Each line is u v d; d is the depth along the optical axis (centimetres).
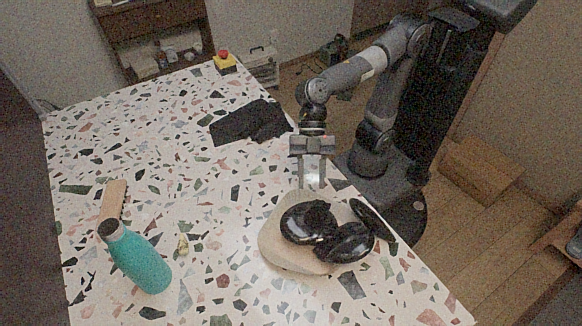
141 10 159.7
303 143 75.0
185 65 195.7
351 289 71.0
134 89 119.6
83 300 70.0
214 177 92.0
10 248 58.8
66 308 68.2
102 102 114.8
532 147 168.9
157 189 89.4
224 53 120.6
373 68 80.7
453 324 66.1
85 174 93.2
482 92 179.9
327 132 217.2
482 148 183.3
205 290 71.2
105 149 99.6
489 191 169.8
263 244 77.4
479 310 142.3
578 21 130.4
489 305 143.6
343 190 88.6
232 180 91.2
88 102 114.9
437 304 68.7
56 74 176.8
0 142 73.6
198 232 80.6
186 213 84.2
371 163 115.7
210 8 200.8
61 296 68.5
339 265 70.7
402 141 128.4
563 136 153.8
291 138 74.9
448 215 174.2
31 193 77.1
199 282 72.4
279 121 104.0
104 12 150.3
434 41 96.9
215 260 75.7
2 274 53.3
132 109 112.0
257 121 102.5
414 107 115.0
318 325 66.3
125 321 67.1
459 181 183.7
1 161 70.1
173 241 79.0
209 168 94.2
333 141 75.2
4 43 155.4
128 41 185.4
